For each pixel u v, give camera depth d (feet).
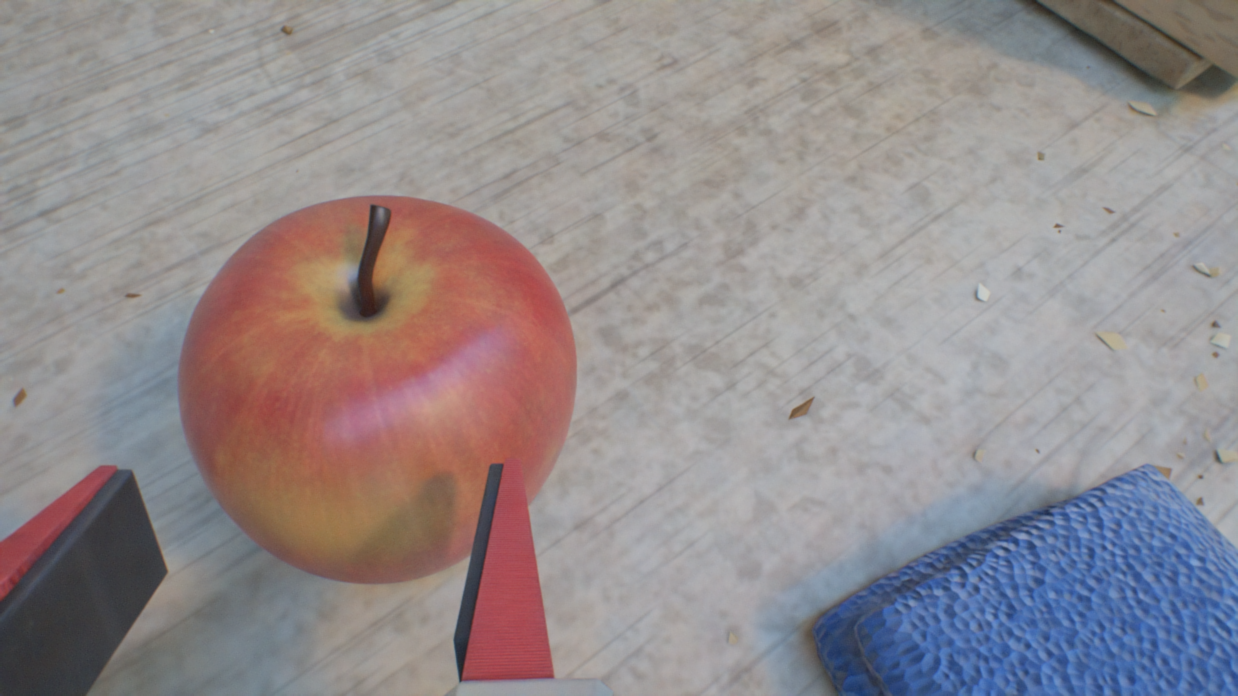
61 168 0.695
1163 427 0.607
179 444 0.571
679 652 0.513
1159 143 0.760
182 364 0.404
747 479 0.574
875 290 0.662
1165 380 0.628
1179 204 0.722
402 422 0.370
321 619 0.515
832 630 0.490
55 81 0.748
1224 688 0.412
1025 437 0.599
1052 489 0.579
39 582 0.282
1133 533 0.464
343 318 0.401
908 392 0.614
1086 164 0.743
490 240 0.442
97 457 0.564
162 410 0.584
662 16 0.826
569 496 0.563
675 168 0.721
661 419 0.595
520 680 0.230
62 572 0.293
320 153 0.715
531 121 0.744
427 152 0.720
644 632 0.518
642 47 0.801
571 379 0.448
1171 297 0.669
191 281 0.641
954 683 0.426
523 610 0.265
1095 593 0.445
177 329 0.619
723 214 0.697
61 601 0.293
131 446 0.569
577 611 0.523
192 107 0.737
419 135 0.730
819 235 0.689
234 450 0.374
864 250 0.682
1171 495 0.484
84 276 0.640
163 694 0.489
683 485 0.570
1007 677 0.424
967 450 0.592
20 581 0.280
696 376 0.615
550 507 0.558
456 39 0.797
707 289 0.656
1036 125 0.766
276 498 0.374
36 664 0.280
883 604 0.463
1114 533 0.465
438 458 0.379
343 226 0.426
